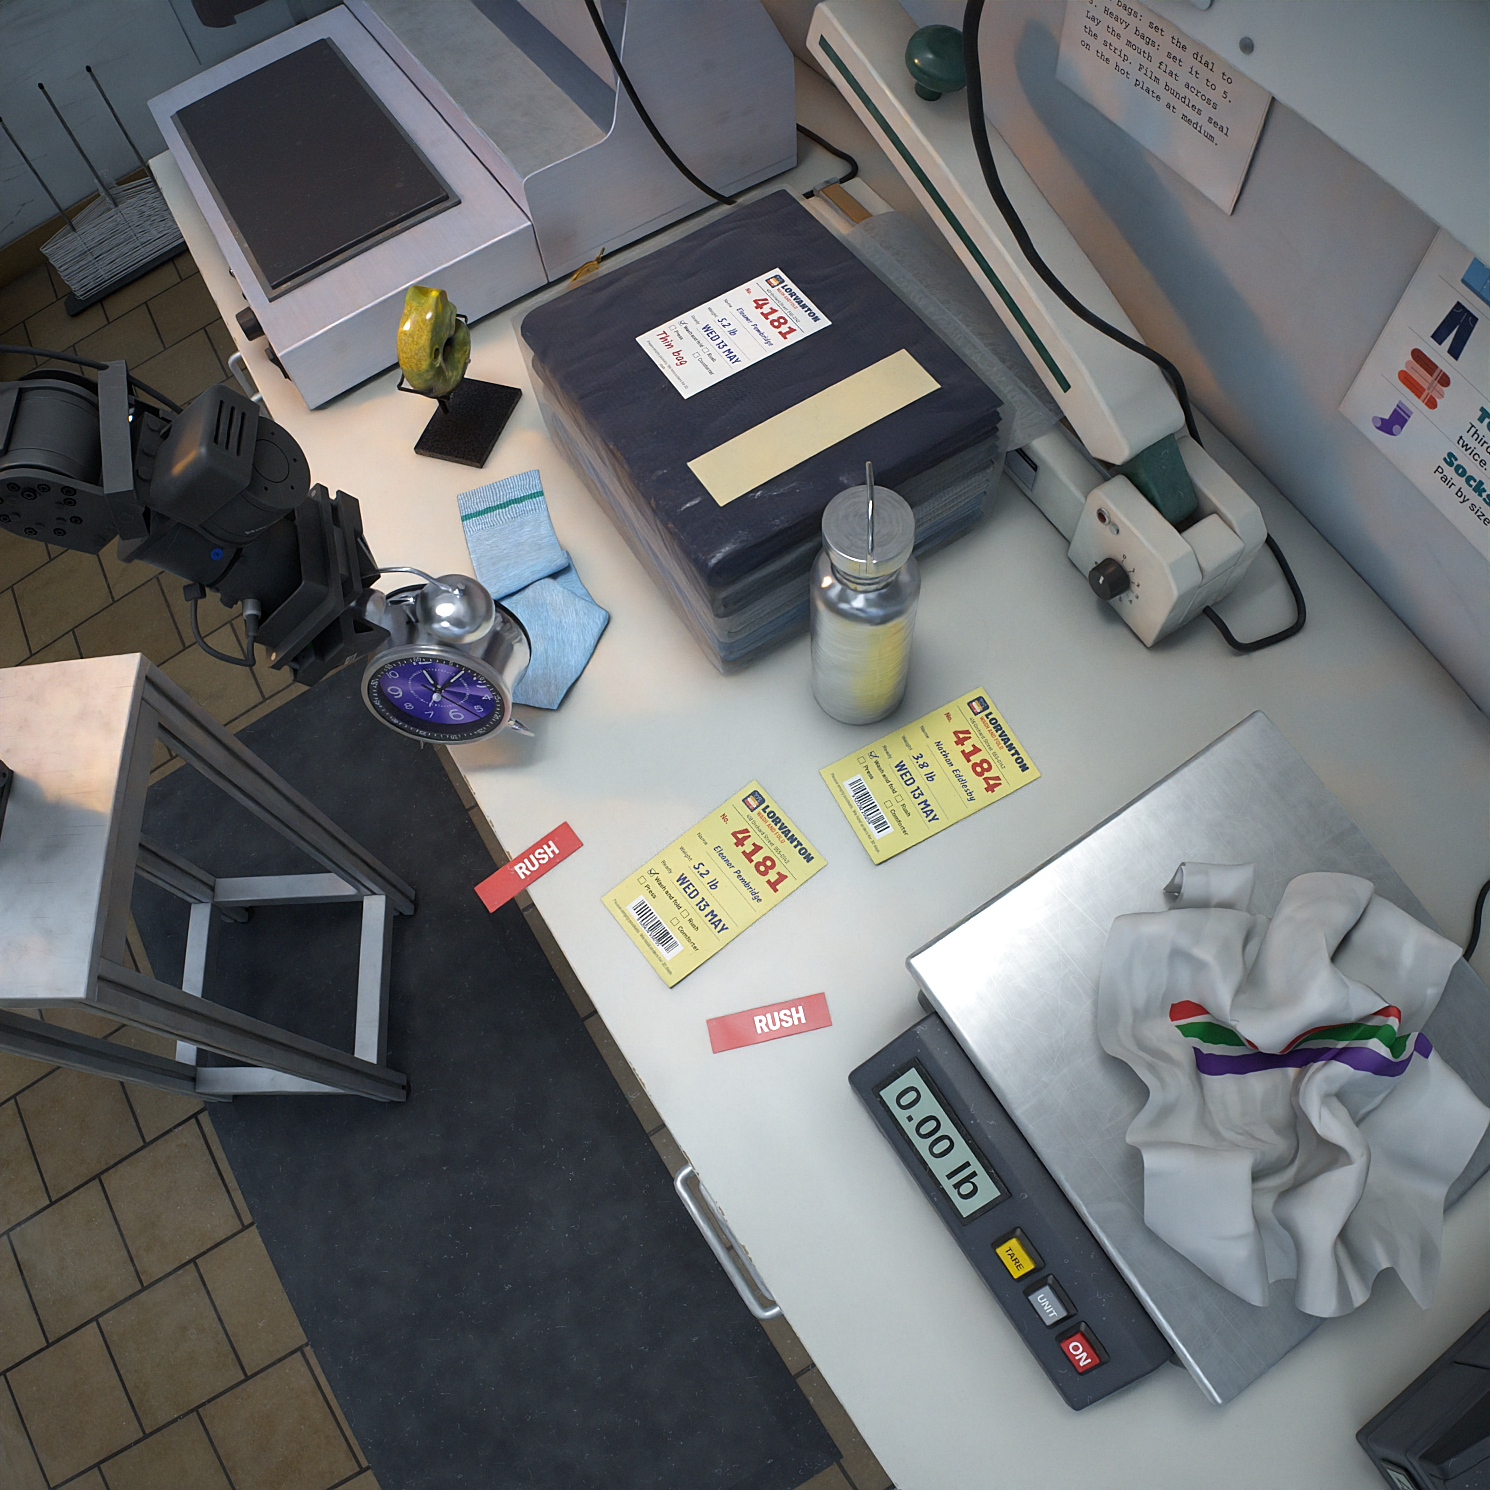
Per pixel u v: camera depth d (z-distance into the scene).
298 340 0.920
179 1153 1.607
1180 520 0.792
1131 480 0.794
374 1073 1.485
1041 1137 0.631
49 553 2.078
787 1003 0.761
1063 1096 0.640
